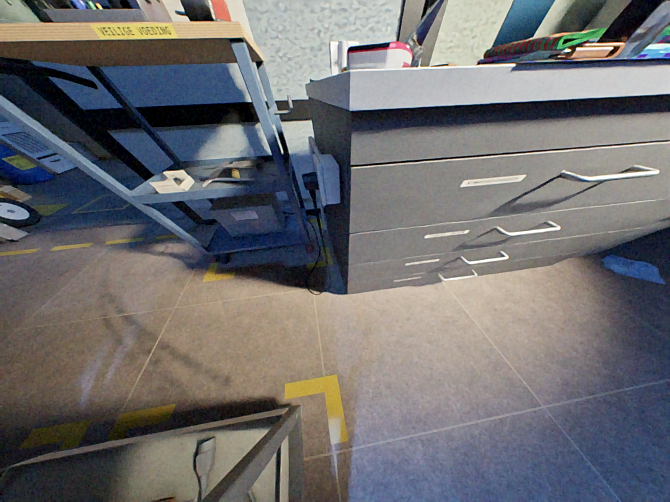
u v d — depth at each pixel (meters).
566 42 0.207
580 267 0.803
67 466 0.316
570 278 0.761
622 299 0.682
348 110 0.173
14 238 1.090
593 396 0.478
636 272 0.766
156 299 0.747
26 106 2.005
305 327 0.640
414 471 0.394
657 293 0.696
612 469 0.388
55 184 1.790
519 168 0.258
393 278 0.616
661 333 0.588
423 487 0.378
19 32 0.249
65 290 0.797
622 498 0.361
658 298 0.680
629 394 0.478
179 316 0.686
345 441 0.431
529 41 0.239
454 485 0.379
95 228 1.166
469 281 0.765
